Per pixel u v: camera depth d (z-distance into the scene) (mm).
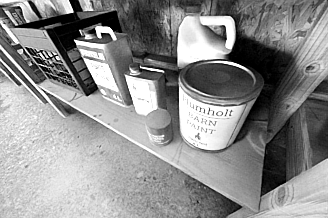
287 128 493
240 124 293
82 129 868
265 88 565
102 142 778
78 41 416
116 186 597
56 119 964
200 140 334
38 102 1146
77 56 591
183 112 325
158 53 856
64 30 463
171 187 572
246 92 237
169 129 351
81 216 530
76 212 542
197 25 418
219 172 323
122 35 421
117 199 560
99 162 689
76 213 539
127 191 578
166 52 818
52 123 938
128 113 505
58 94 653
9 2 194
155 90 375
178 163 348
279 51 527
